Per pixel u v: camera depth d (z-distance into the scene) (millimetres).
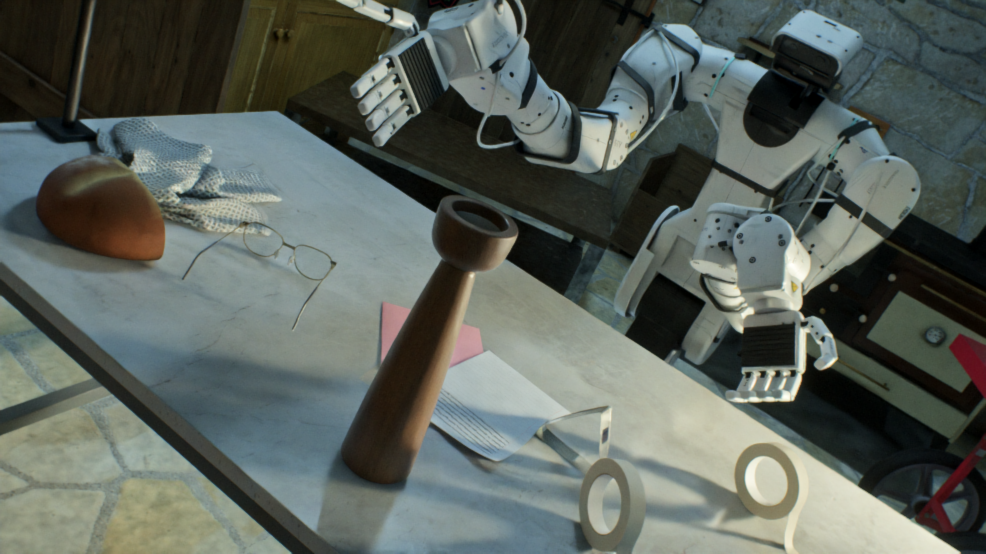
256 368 902
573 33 4285
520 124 1208
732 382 3235
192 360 871
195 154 1215
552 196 2925
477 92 1106
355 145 3861
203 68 2133
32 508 1530
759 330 1089
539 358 1174
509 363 1128
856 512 1153
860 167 1331
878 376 3194
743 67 1435
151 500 1652
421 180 3344
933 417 3129
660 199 4251
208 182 1170
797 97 1411
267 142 1460
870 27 3649
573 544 858
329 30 3247
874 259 3109
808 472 1198
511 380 1089
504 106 1129
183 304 950
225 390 851
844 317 3208
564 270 3121
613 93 1433
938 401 3108
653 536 924
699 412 1225
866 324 3174
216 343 912
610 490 967
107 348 835
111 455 1711
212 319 947
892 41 3618
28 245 930
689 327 1599
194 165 1180
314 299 1071
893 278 3034
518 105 1122
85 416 1774
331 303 1079
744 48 3928
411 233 1369
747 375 1086
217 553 1605
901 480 3078
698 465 1094
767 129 1409
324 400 901
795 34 1333
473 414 986
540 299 1346
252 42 2935
